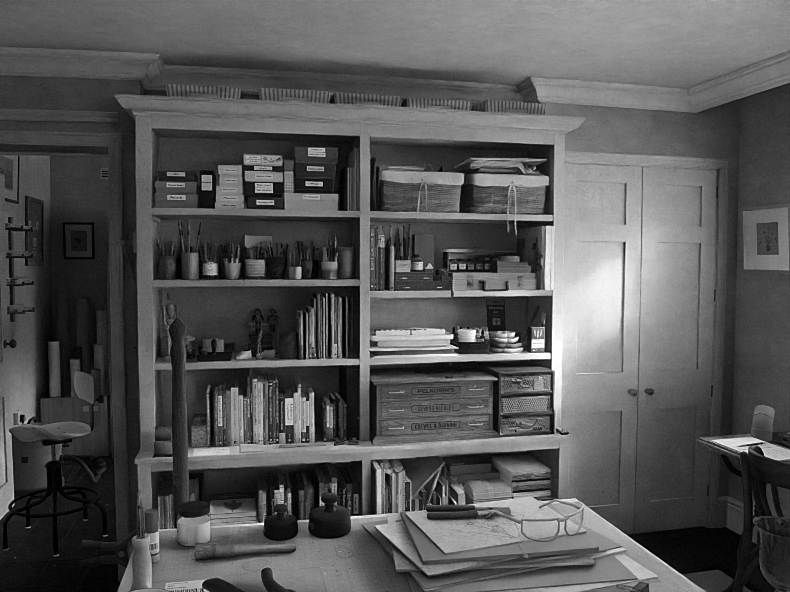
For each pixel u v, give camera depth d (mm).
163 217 3016
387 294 3051
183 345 1417
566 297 3503
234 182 2898
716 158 3654
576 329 3524
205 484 3213
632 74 3234
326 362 3007
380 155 3314
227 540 1343
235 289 3198
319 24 2576
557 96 3400
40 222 5097
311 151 2962
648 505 3672
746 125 3620
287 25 2586
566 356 3520
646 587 1119
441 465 3056
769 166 3460
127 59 2921
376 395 3003
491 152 3434
